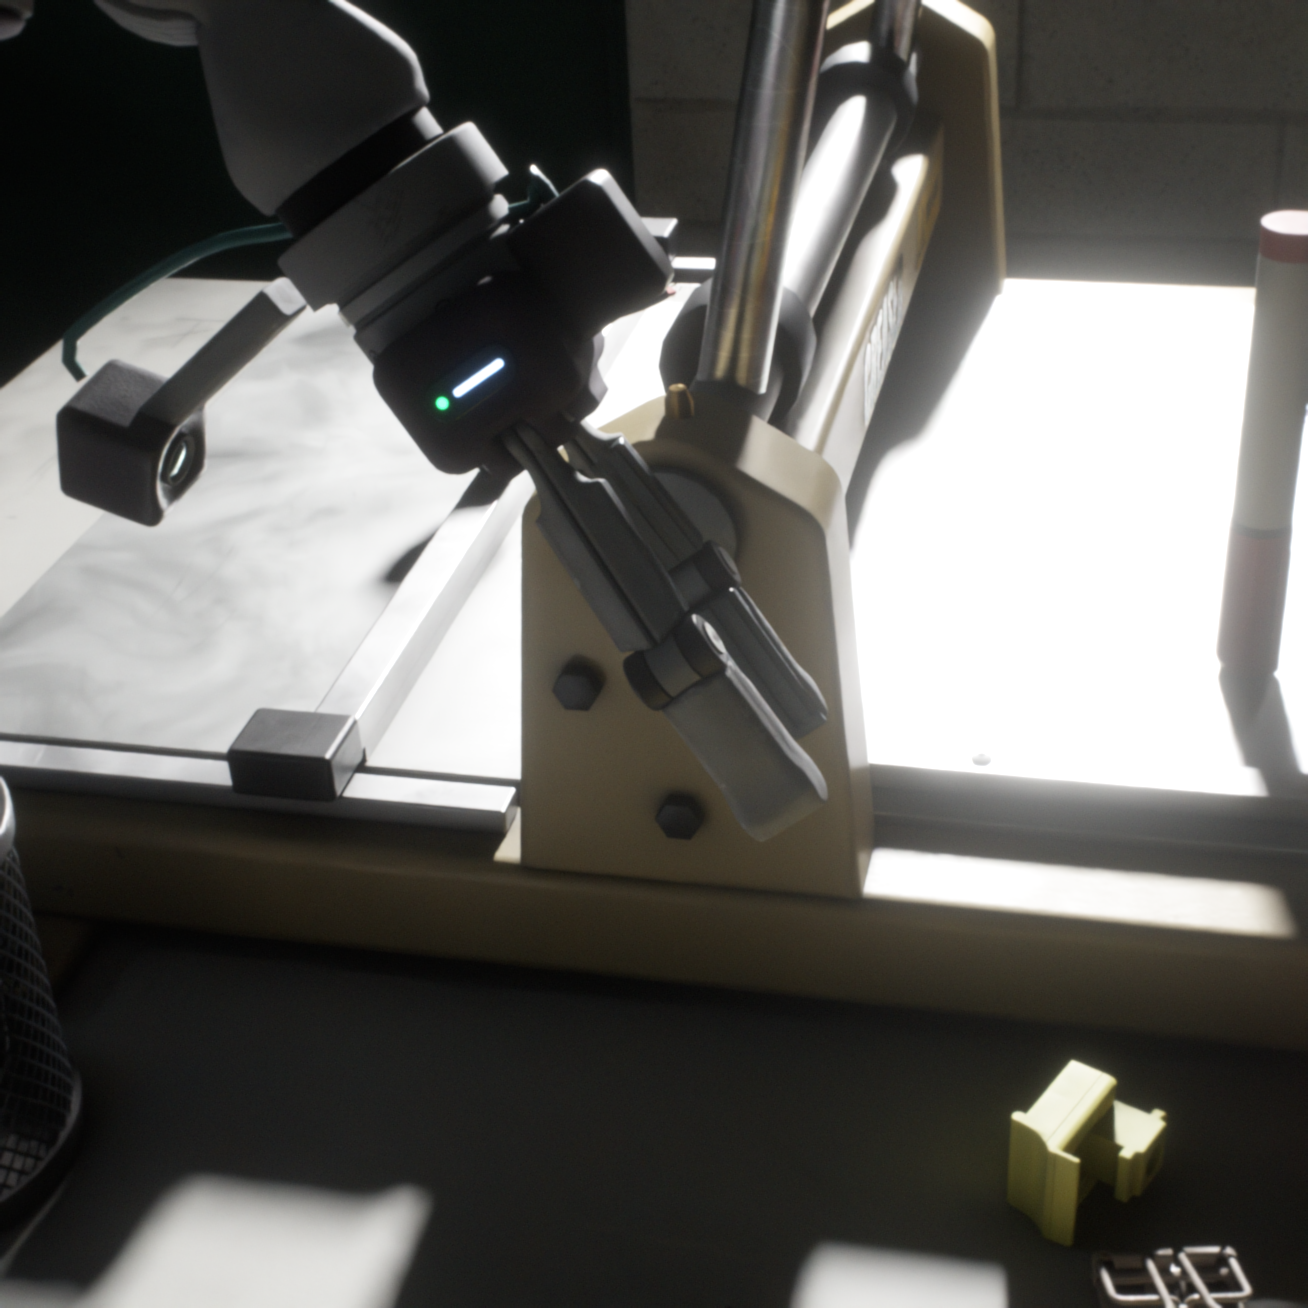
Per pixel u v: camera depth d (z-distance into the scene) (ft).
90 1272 1.595
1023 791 1.815
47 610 2.194
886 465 2.412
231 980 1.890
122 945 1.941
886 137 2.406
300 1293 1.568
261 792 1.839
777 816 1.303
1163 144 5.632
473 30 6.459
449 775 1.897
